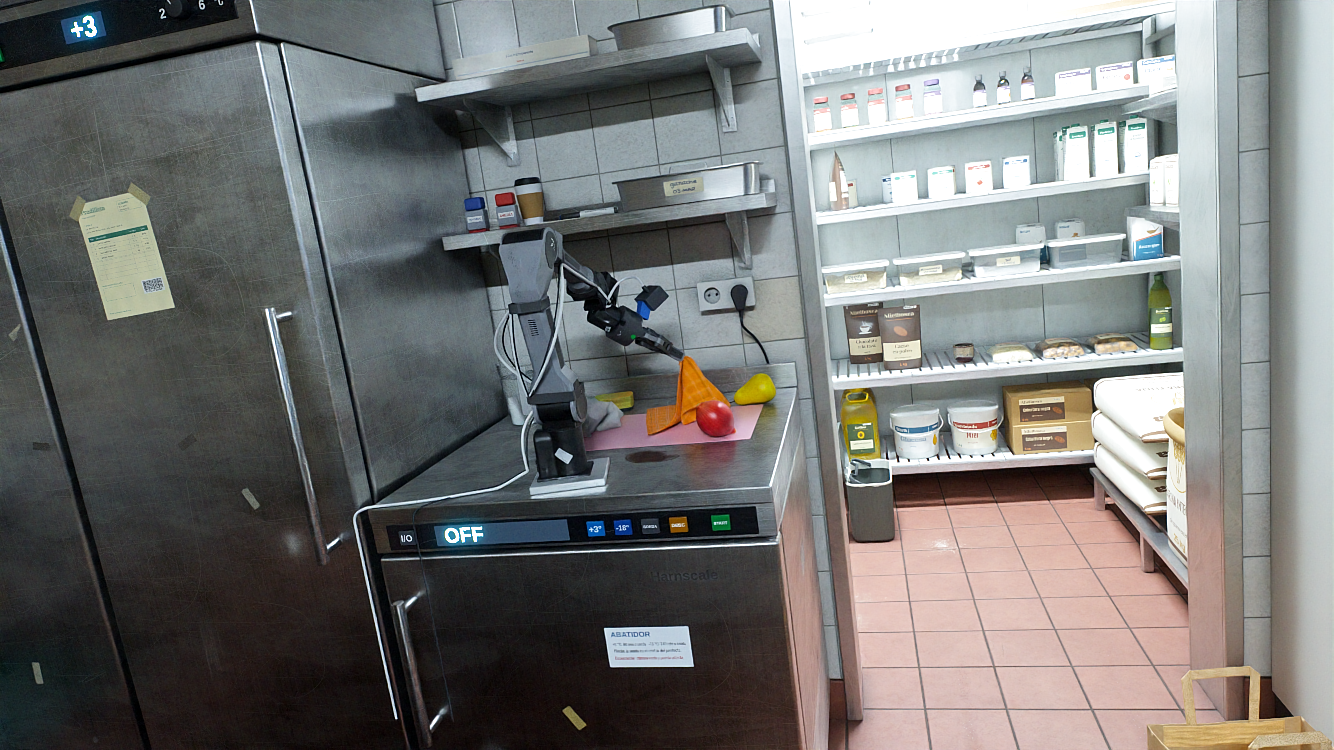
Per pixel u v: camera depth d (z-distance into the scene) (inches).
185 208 58.09
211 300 59.18
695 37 66.10
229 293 58.76
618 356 84.19
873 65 140.67
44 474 65.56
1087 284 142.94
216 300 59.10
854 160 146.62
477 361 80.85
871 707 88.19
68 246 60.74
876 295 133.25
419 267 71.76
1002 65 138.75
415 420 68.91
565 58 74.78
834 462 81.17
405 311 68.93
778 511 55.40
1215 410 74.39
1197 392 78.10
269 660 64.73
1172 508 97.05
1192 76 72.72
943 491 145.44
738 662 56.46
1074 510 130.27
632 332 68.62
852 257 150.07
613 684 58.82
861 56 126.50
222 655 65.59
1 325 63.45
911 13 139.97
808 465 82.36
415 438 68.66
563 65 68.70
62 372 63.17
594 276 65.08
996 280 129.00
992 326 147.53
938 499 142.18
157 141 57.47
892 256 148.61
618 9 77.20
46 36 57.67
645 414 76.55
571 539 57.07
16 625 69.49
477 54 80.78
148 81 56.68
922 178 144.92
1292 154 65.13
